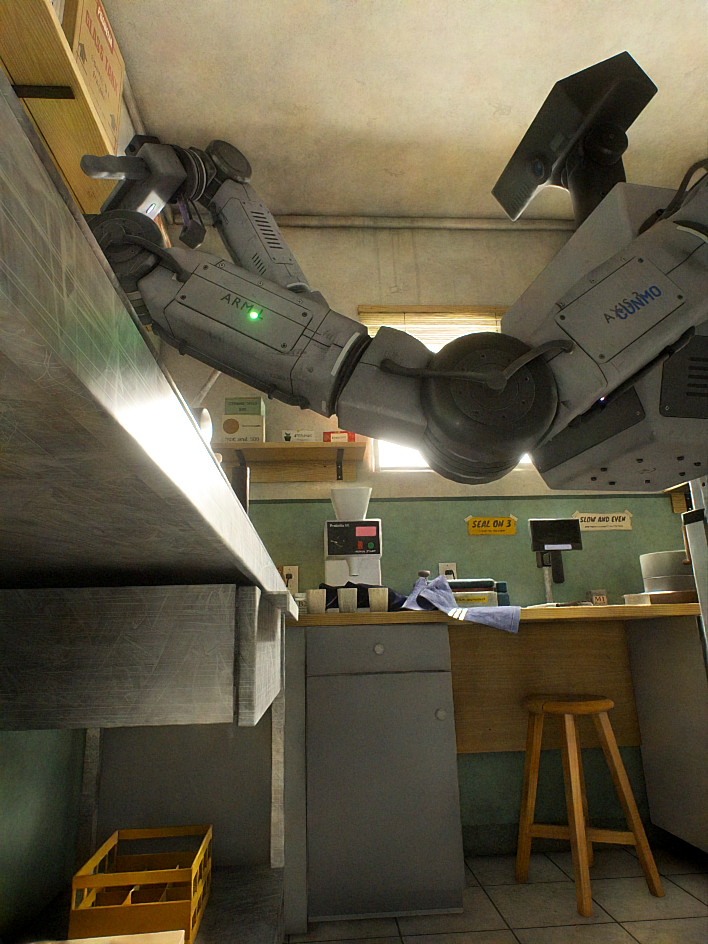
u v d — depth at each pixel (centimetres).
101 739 166.3
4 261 11.6
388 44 204.1
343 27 198.0
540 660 236.5
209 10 191.4
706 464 69.2
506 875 201.3
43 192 13.4
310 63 210.0
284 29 198.0
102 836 168.8
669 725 213.2
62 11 115.8
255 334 45.8
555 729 230.1
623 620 242.7
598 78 73.4
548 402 43.0
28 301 12.6
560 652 237.8
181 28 196.7
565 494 258.5
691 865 204.9
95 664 64.7
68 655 64.8
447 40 203.4
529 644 237.9
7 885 129.0
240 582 82.2
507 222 290.0
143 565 61.8
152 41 200.6
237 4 189.8
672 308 46.7
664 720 216.3
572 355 45.3
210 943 119.7
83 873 120.4
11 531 41.9
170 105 224.6
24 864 136.6
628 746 232.8
